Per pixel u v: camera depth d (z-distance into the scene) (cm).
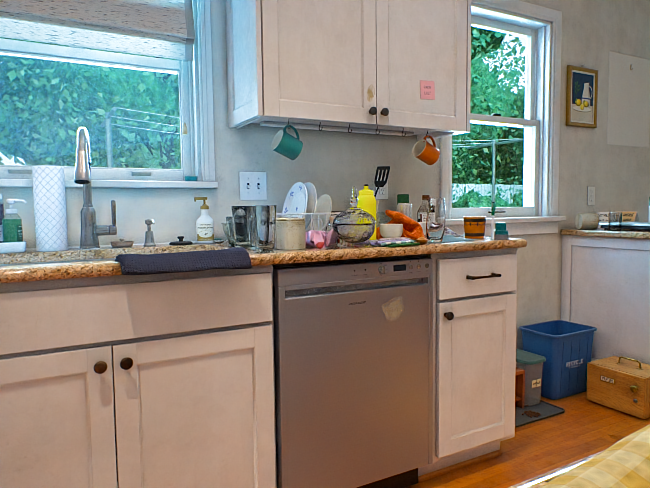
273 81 181.6
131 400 135.1
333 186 232.8
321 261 162.9
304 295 159.9
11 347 121.3
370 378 171.5
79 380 129.5
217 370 146.7
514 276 202.3
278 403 157.3
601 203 327.7
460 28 221.5
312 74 189.5
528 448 221.8
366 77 200.1
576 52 307.8
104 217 187.5
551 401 274.4
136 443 136.4
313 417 161.8
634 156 341.9
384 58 203.6
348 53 196.3
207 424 146.2
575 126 311.2
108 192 187.7
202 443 145.8
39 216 167.3
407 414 180.0
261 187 215.7
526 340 286.9
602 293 290.9
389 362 174.9
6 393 122.0
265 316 152.1
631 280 276.1
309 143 225.8
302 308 157.7
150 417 138.4
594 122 317.1
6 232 163.1
